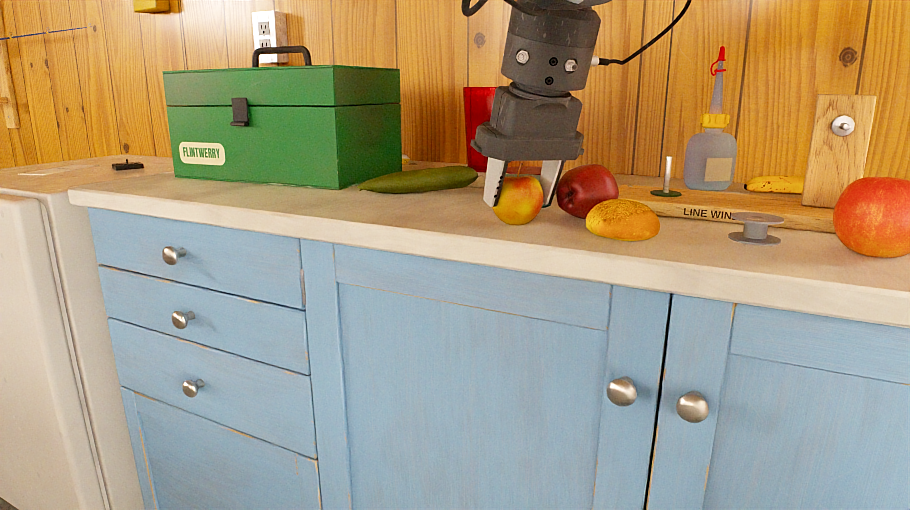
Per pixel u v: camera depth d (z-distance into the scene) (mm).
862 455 504
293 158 905
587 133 1076
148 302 935
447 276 654
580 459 642
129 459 1268
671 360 559
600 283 573
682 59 970
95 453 1204
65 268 1091
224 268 825
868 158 880
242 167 954
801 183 842
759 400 536
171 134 1003
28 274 1034
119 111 1688
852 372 486
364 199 812
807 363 502
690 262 517
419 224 661
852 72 862
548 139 597
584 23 525
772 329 509
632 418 593
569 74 547
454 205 770
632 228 576
